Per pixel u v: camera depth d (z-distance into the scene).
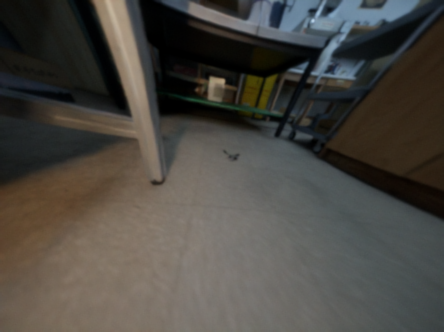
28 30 1.420
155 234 0.290
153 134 0.321
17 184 0.364
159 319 0.199
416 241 0.434
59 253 0.250
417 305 0.293
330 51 2.185
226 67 2.021
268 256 0.292
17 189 0.351
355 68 2.715
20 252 0.251
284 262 0.289
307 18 1.895
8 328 0.195
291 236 0.347
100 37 1.023
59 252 0.251
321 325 0.229
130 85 0.263
